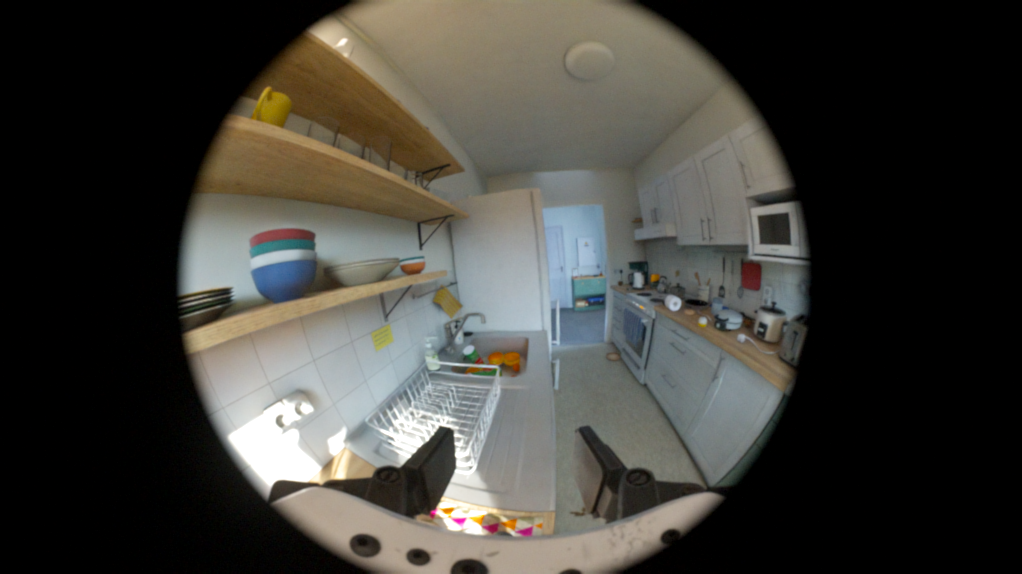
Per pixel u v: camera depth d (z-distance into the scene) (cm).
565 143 158.8
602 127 121.3
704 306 86.8
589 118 111.7
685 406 69.1
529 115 116.1
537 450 36.5
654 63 32.6
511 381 70.7
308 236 22.6
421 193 52.7
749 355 28.7
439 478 5.1
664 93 53.6
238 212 13.5
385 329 63.3
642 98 69.0
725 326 54.5
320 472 19.1
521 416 51.3
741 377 30.7
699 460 33.3
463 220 123.5
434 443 6.0
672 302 105.6
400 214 69.6
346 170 27.8
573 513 46.1
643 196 155.3
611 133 127.9
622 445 84.4
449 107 99.2
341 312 45.1
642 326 142.2
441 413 54.3
